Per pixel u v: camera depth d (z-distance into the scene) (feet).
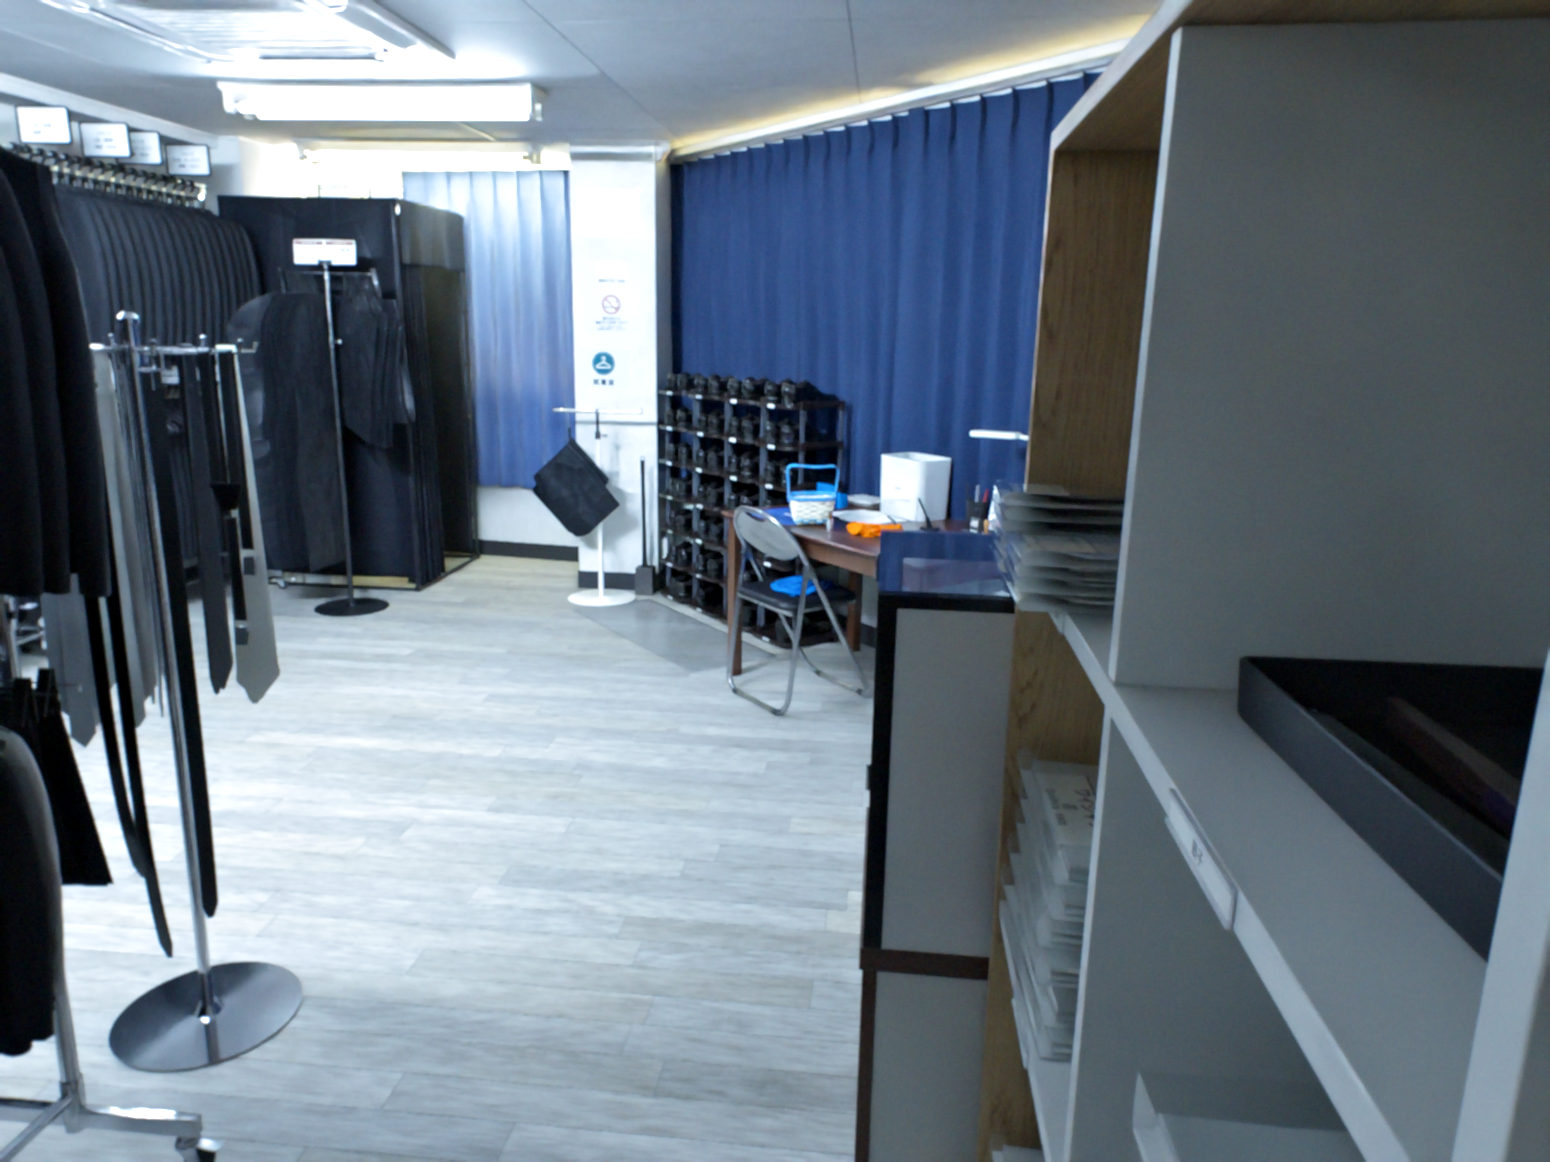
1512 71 1.879
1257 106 1.934
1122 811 2.268
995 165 13.343
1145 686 2.197
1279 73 1.918
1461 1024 1.143
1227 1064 2.376
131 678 7.088
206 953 7.547
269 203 18.108
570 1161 6.386
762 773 11.898
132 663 7.063
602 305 18.767
